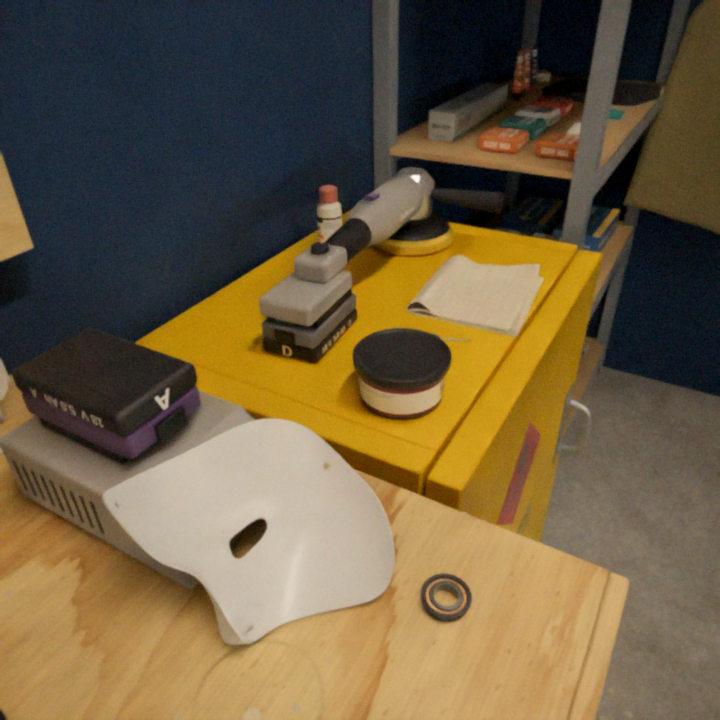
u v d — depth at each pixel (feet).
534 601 1.352
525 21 5.697
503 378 2.300
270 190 3.128
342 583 1.372
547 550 1.465
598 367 6.807
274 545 1.407
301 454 1.458
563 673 1.217
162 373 1.447
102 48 2.117
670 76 5.201
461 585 1.368
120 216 2.368
